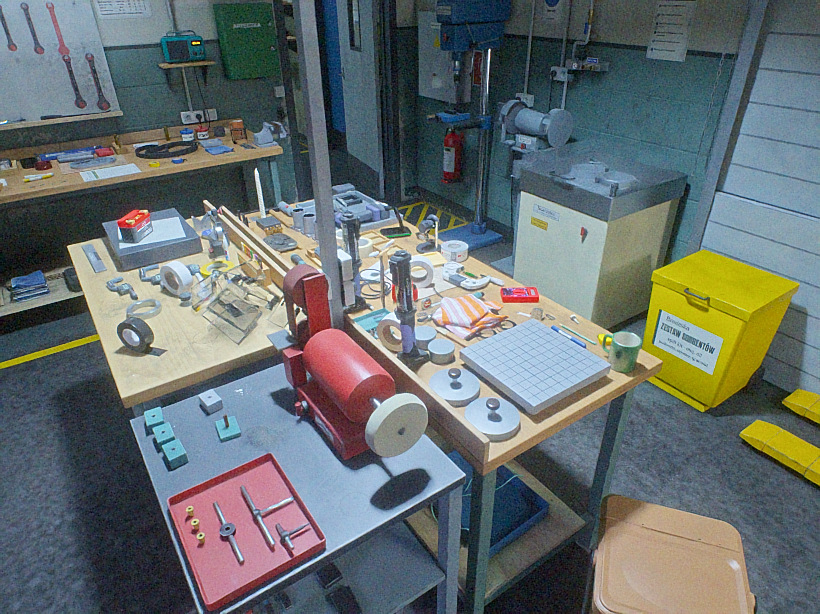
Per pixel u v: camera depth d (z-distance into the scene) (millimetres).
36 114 3381
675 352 2671
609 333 1739
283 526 1138
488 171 4152
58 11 3235
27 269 3607
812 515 2158
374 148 5170
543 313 1848
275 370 1600
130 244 2119
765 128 2555
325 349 1337
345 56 5288
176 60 3591
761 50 2472
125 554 2057
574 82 3464
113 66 3516
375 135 5070
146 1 3468
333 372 1281
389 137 4962
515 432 1362
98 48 3418
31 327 3435
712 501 2223
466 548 1832
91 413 2737
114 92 3563
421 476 1250
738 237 2760
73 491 2316
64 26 3279
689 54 2835
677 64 2901
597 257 2875
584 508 2203
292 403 1474
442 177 4919
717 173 2729
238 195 4338
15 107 3309
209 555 1083
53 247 3756
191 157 3426
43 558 2047
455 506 1294
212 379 1622
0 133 3335
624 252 2958
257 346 1637
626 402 1679
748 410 2682
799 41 2345
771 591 1895
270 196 4494
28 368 3067
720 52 2710
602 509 1662
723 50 2546
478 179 4249
